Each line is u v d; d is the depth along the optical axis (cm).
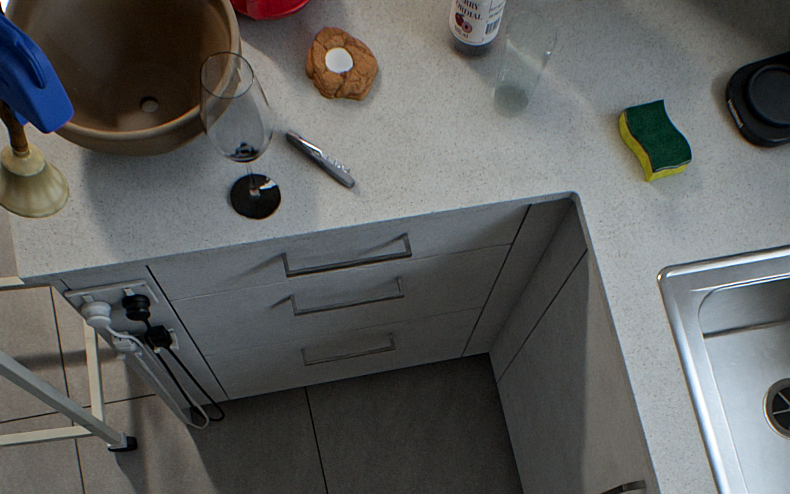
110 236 94.0
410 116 100.6
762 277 101.2
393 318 139.2
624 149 102.8
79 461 176.2
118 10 92.7
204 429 179.9
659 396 97.3
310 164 98.1
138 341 119.0
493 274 128.8
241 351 138.8
